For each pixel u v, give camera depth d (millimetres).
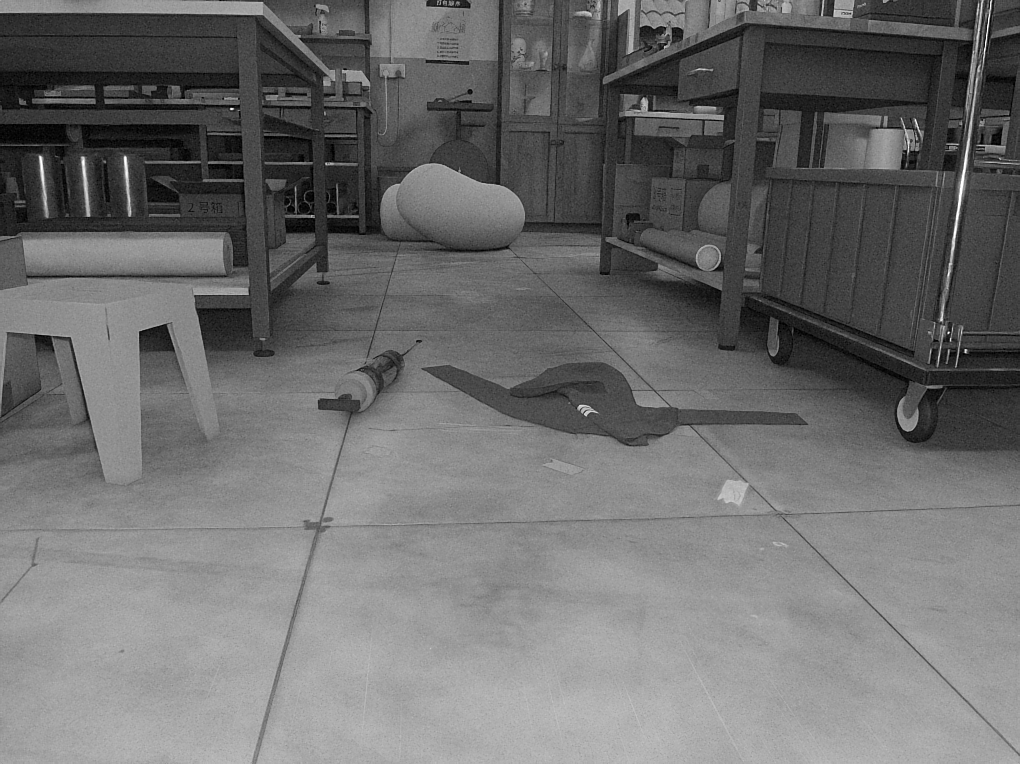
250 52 1636
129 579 836
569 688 682
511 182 5299
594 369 1655
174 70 2595
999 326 1312
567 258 3924
